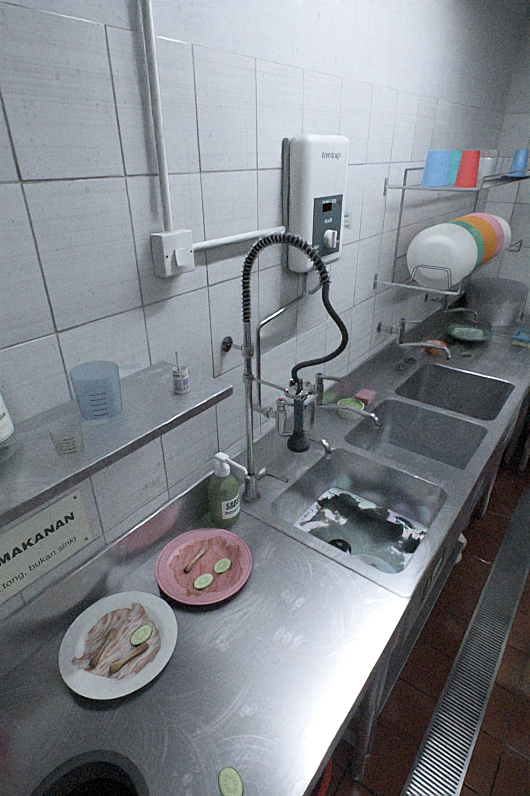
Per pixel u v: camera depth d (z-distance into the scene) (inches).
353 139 57.87
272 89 43.89
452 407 93.17
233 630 41.07
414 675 70.55
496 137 106.83
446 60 73.13
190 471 50.60
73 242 32.44
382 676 51.94
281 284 54.32
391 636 40.52
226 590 43.92
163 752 32.76
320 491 67.19
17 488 26.34
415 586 45.12
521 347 99.92
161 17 32.90
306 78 47.38
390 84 61.29
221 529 50.82
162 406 34.72
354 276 68.95
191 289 42.88
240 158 43.12
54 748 33.01
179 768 31.90
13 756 32.59
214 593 43.72
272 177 47.55
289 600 43.77
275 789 30.83
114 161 33.17
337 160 50.16
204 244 41.42
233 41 38.59
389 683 61.25
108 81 31.18
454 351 98.38
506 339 104.43
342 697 35.99
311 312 61.80
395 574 46.47
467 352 97.86
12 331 30.81
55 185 30.35
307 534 51.37
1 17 25.45
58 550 38.74
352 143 57.95
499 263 119.33
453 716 65.50
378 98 59.87
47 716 34.89
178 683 37.00
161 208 37.60
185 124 37.14
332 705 35.47
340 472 68.13
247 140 43.18
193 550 49.12
